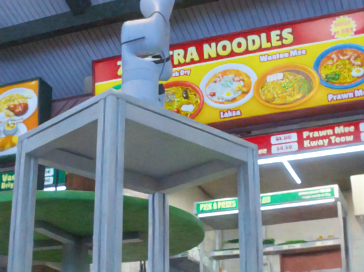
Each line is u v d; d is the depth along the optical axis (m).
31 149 1.557
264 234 8.703
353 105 4.954
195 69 5.454
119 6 5.542
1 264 8.744
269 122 5.238
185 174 1.783
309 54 5.136
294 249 5.478
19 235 1.499
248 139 5.386
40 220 2.136
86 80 6.194
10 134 5.965
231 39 5.400
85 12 5.656
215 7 5.696
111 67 5.743
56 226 2.203
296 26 5.226
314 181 8.202
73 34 6.110
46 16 5.985
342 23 5.096
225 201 5.382
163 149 1.657
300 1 5.541
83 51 6.262
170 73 2.186
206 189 8.455
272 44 5.264
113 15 5.531
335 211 5.407
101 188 1.321
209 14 5.762
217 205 5.395
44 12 5.942
